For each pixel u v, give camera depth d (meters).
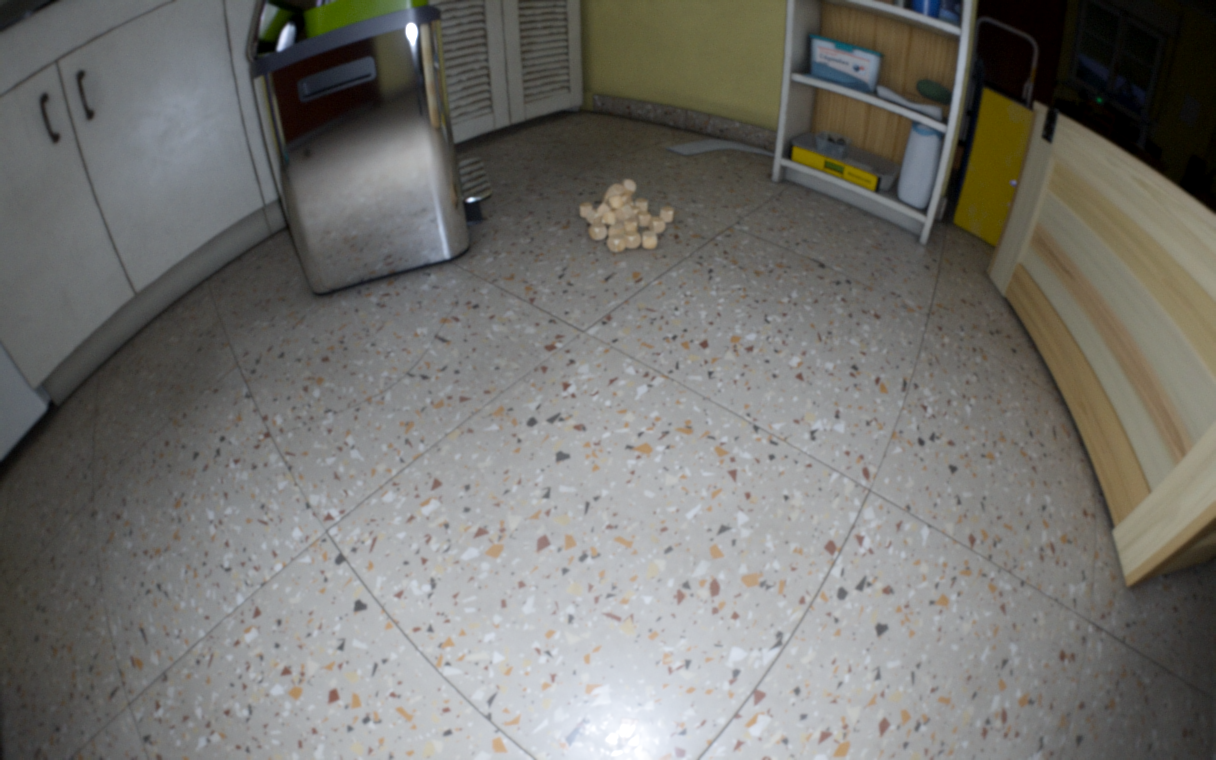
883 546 0.392
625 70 1.340
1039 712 0.207
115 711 0.183
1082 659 0.225
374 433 0.511
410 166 0.635
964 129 1.811
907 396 0.534
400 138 0.599
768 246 0.796
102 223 0.493
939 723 0.245
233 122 0.673
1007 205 0.806
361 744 0.261
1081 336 0.469
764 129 1.170
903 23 0.697
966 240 0.897
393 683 0.310
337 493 0.450
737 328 0.632
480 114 1.221
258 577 0.364
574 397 0.548
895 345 0.606
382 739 0.269
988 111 0.708
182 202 0.659
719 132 1.272
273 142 0.517
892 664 0.302
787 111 0.901
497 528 0.430
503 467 0.480
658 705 0.307
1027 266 0.636
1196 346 0.200
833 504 0.434
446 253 0.758
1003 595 0.320
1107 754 0.125
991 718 0.227
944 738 0.231
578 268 0.741
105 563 0.317
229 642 0.302
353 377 0.578
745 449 0.490
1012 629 0.288
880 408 0.522
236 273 0.833
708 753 0.272
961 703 0.252
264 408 0.537
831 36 0.852
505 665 0.333
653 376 0.569
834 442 0.490
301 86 0.478
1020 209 0.624
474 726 0.290
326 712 0.277
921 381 0.553
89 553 0.317
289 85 0.466
